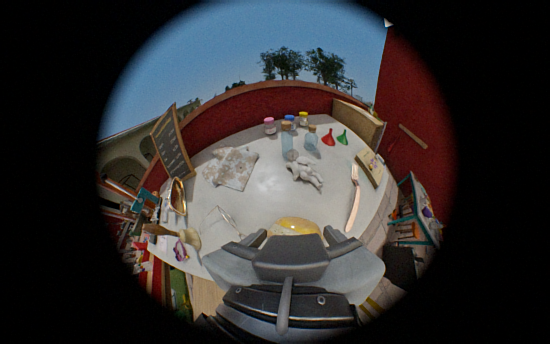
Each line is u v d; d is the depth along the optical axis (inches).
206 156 12.90
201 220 6.05
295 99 16.02
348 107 13.72
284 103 16.14
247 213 7.11
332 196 7.28
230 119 14.45
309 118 17.62
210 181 9.41
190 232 3.80
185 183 9.45
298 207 7.17
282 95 14.60
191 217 5.92
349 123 16.40
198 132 12.35
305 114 13.30
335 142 11.82
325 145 11.68
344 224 5.19
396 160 20.71
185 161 8.57
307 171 8.06
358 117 12.39
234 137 15.08
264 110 15.97
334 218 5.90
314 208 6.91
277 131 14.58
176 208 4.46
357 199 5.67
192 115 8.76
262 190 8.48
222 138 16.34
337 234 2.71
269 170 9.85
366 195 6.16
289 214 6.87
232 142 14.11
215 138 15.50
